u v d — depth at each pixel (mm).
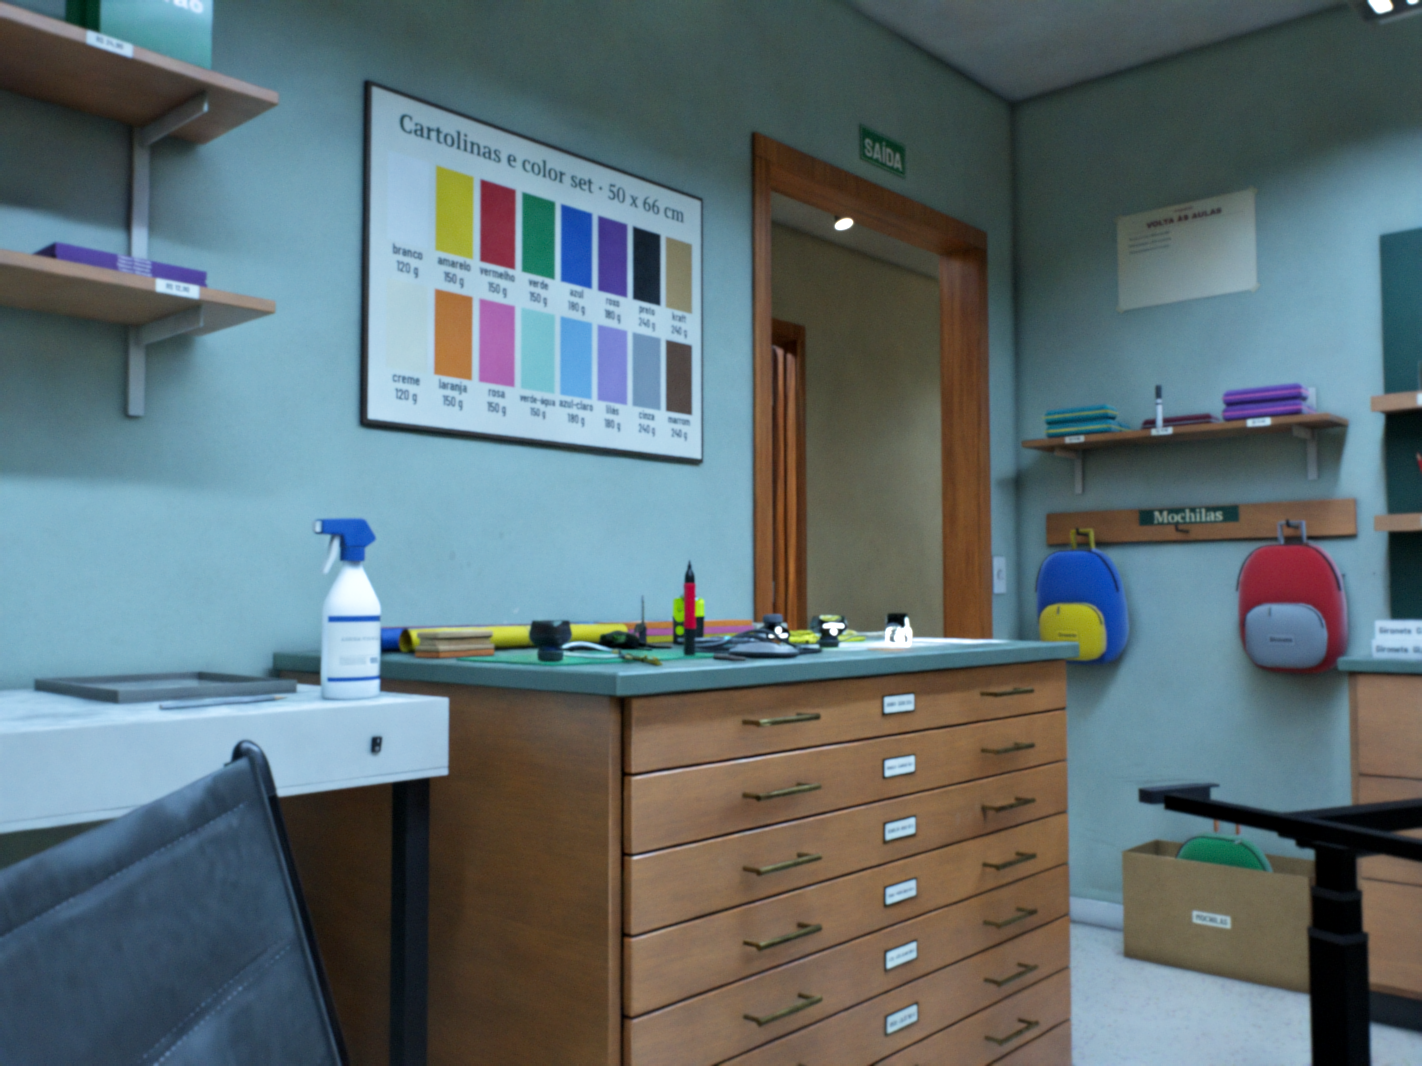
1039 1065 2280
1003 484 4005
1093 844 3854
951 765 2088
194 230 2017
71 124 1879
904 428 5801
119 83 1776
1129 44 3700
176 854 615
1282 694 3493
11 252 1570
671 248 2850
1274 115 3565
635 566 2744
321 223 2191
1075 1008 3060
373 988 1857
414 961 1586
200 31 1804
